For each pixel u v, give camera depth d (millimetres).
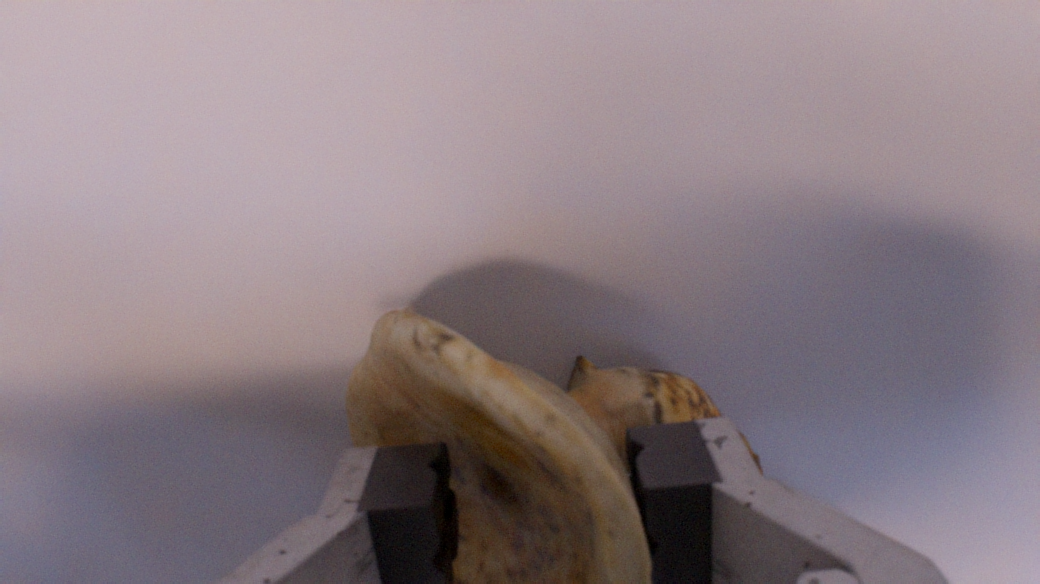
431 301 121
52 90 115
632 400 108
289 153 118
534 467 89
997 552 130
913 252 122
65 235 119
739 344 124
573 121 118
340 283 121
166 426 124
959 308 124
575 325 123
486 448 97
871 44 117
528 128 118
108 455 124
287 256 120
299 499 126
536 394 76
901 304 123
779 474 127
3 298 120
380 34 115
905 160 120
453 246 120
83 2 114
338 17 115
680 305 122
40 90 115
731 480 85
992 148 120
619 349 123
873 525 129
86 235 119
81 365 122
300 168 118
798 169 120
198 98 116
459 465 109
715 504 85
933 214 121
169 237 119
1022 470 128
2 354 121
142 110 116
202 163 117
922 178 120
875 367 125
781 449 126
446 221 120
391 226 120
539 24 116
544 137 118
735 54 117
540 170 119
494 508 108
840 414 126
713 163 119
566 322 122
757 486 83
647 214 120
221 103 116
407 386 101
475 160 118
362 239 120
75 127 116
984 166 120
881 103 118
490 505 108
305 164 118
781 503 80
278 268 120
